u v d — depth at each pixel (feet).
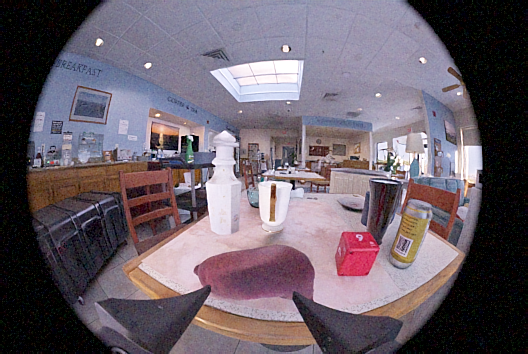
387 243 0.657
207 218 1.311
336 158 23.379
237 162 21.936
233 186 1.000
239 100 13.207
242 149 27.166
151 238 1.974
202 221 1.231
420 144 2.660
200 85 9.250
